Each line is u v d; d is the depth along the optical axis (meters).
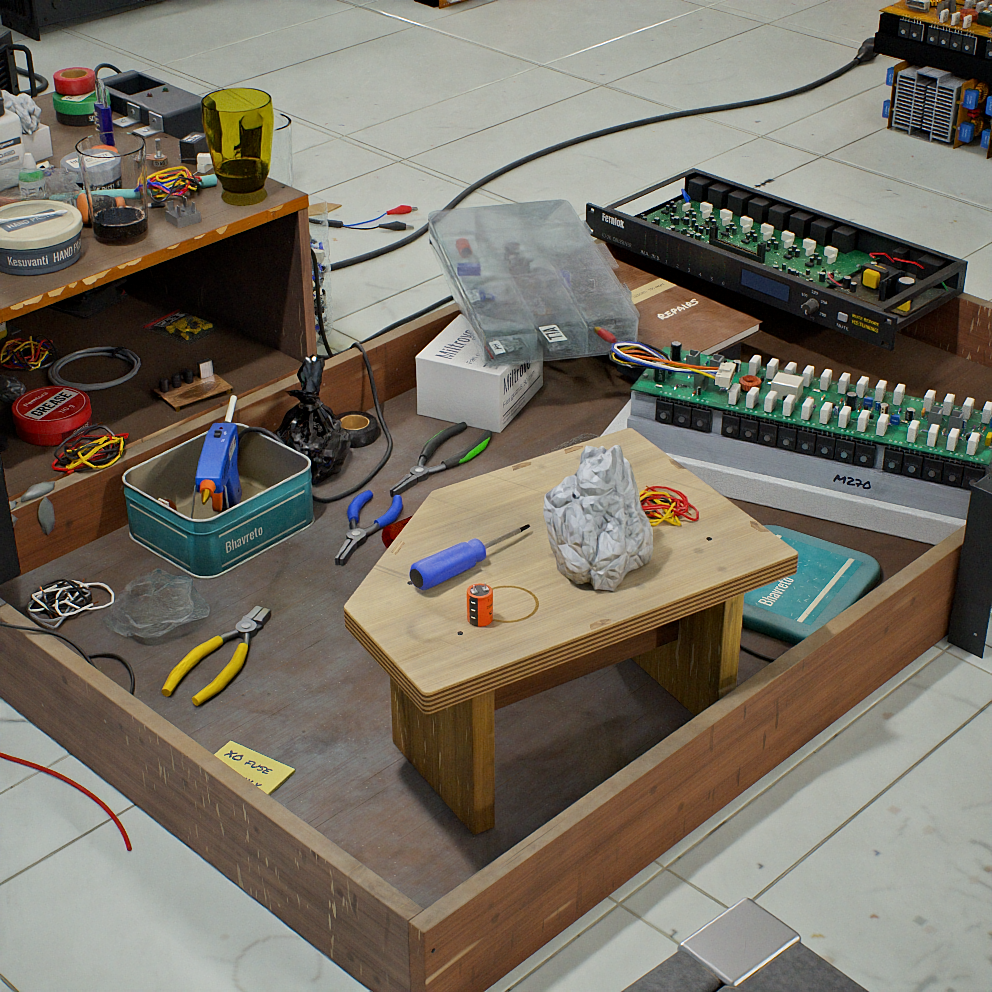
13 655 1.842
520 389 2.320
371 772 1.754
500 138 3.221
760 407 2.116
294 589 2.008
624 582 1.670
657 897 1.666
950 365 2.434
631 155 3.153
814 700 1.817
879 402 2.106
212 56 3.589
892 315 2.274
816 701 1.821
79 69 2.369
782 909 1.653
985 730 1.862
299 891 1.594
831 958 1.603
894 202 2.980
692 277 2.662
